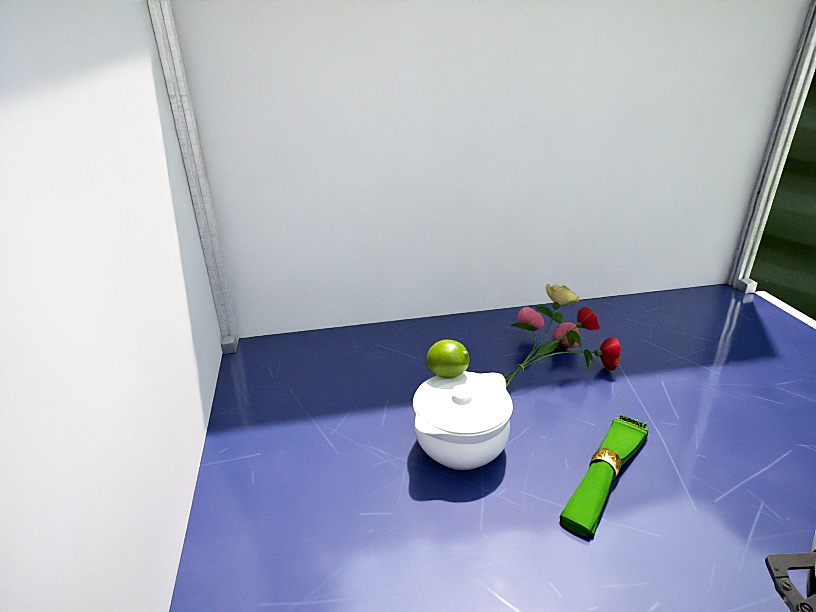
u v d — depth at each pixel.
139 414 0.641
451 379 0.903
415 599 0.681
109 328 0.580
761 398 1.001
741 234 1.332
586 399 1.008
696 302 1.315
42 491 0.422
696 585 0.691
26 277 0.431
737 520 0.773
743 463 0.865
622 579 0.699
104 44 0.668
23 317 0.420
